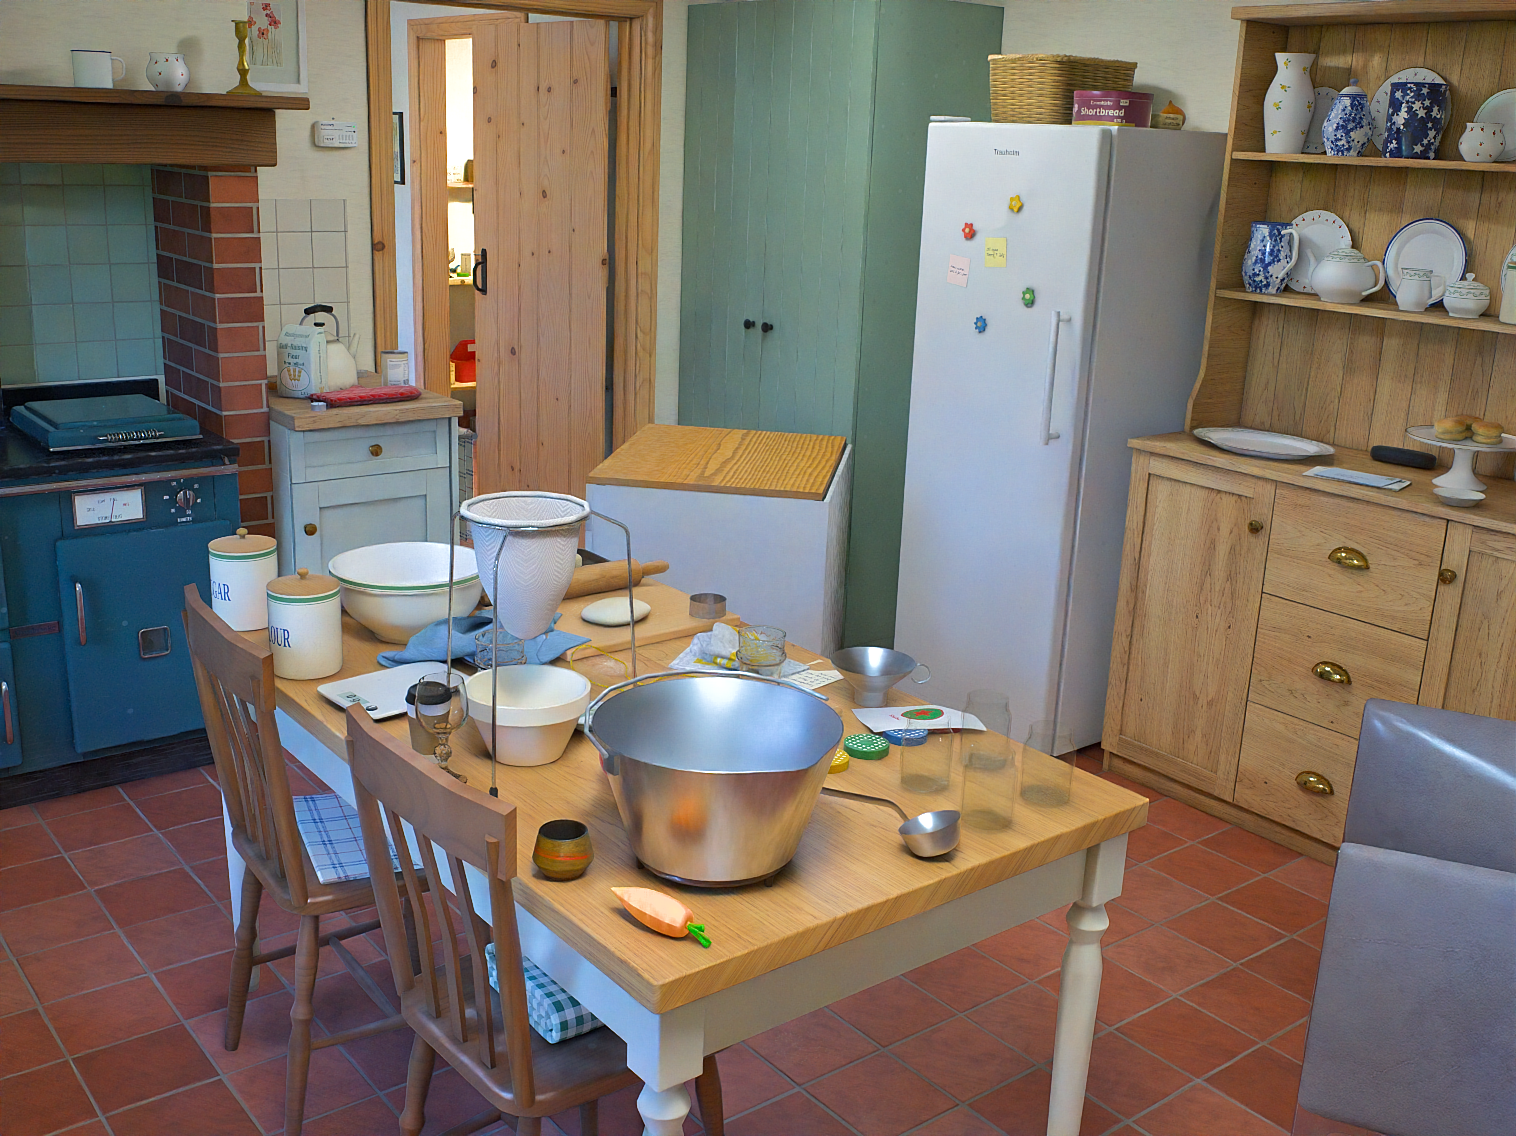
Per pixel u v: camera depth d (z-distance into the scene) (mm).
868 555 4779
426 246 6797
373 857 2073
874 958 1897
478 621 2662
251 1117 2560
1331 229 3816
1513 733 2562
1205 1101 2710
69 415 3647
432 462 4142
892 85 4375
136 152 3551
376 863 2075
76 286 3997
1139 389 3970
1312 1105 2197
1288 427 4003
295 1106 2464
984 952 3185
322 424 3873
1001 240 3929
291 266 4346
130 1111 2558
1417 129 3451
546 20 5721
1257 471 3587
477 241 5768
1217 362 3990
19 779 3641
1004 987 3054
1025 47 4539
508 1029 1862
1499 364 3538
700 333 5143
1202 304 4052
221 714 2501
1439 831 2583
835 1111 2642
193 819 3632
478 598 2669
